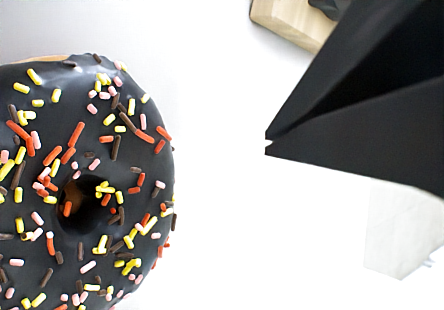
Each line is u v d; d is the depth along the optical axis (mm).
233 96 250
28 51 172
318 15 262
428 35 56
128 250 177
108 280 172
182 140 230
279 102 277
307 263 328
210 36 232
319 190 323
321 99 69
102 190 169
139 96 173
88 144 158
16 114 140
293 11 247
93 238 170
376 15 58
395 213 2638
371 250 2506
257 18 244
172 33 216
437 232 3145
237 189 264
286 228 303
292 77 282
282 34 261
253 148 268
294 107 76
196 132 236
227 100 247
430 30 55
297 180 303
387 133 54
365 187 368
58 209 163
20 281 149
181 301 248
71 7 181
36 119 145
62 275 159
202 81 233
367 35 59
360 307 1970
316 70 71
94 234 171
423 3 51
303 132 73
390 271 2721
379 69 62
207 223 252
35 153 146
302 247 320
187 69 225
